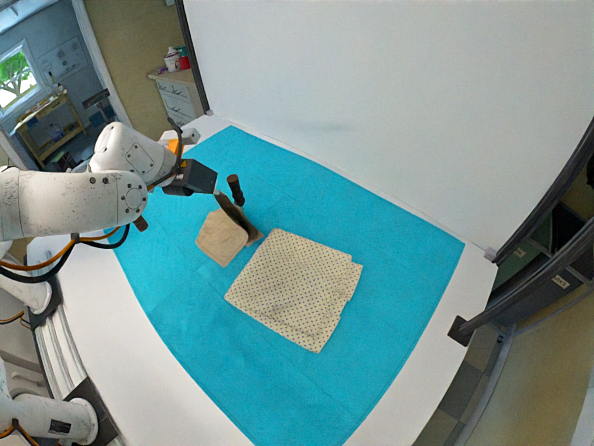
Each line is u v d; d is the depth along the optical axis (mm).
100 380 449
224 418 421
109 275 649
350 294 582
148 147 349
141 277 643
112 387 442
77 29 2326
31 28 1663
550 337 700
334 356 500
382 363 480
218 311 578
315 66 648
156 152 366
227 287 618
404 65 480
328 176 855
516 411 604
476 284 570
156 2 1346
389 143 663
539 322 790
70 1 1904
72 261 686
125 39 1372
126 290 617
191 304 591
